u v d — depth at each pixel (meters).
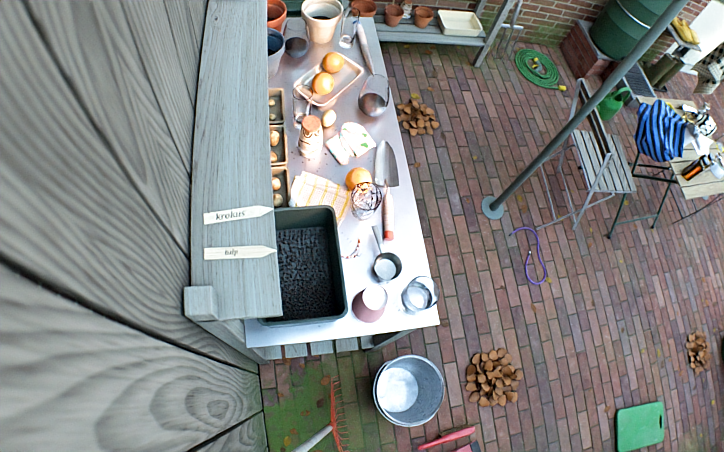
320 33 1.308
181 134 0.672
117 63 0.367
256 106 0.799
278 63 1.239
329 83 1.224
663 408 1.909
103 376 0.291
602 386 1.922
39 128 0.223
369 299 0.944
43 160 0.230
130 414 0.331
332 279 1.052
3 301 0.173
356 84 1.313
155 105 0.514
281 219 1.031
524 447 1.750
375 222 1.136
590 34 2.574
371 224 1.132
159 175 0.530
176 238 0.604
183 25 0.671
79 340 0.261
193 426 0.544
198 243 0.677
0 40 0.166
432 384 1.656
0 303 0.170
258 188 0.732
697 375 2.021
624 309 2.116
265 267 0.680
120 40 0.370
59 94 0.249
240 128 0.774
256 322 0.985
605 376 1.943
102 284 0.319
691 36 2.467
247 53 0.851
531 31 2.744
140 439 0.340
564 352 1.966
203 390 0.651
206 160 0.738
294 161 1.170
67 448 0.208
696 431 1.875
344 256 1.082
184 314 0.603
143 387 0.380
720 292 2.296
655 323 2.114
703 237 2.453
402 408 1.751
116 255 0.359
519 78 2.671
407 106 2.382
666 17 0.926
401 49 2.585
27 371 0.185
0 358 0.161
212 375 0.747
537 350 1.950
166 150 0.571
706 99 3.176
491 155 2.368
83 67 0.288
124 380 0.334
